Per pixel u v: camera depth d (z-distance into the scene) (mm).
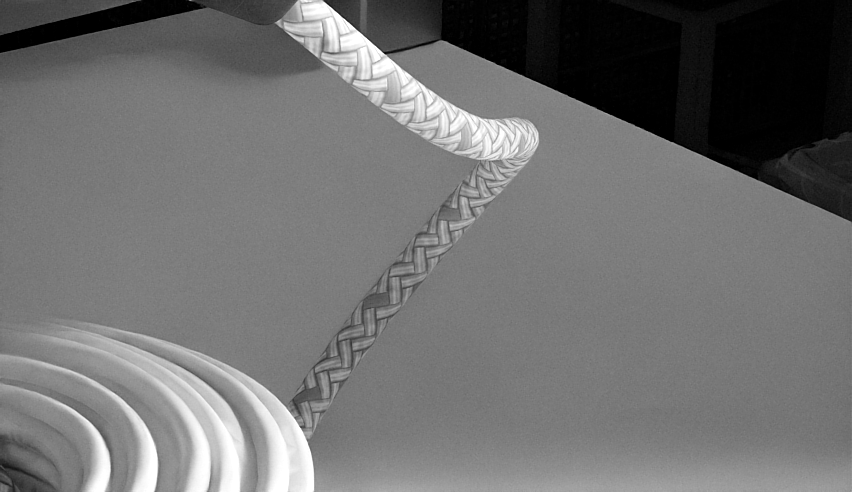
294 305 670
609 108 3042
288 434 494
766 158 3158
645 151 778
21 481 504
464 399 622
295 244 707
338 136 784
